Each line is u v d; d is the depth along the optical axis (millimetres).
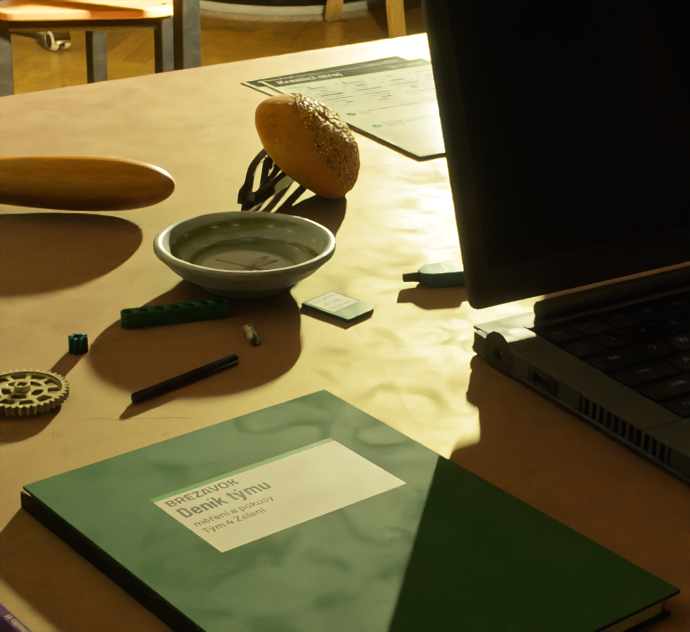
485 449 737
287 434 727
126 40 4350
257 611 600
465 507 671
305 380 798
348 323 862
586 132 853
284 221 938
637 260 868
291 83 1271
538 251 838
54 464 717
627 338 817
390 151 1129
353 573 625
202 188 1052
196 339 840
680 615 620
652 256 873
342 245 964
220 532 649
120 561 629
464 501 676
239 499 673
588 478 715
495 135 825
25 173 988
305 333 849
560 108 844
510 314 876
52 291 893
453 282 909
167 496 674
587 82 853
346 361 819
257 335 846
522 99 833
